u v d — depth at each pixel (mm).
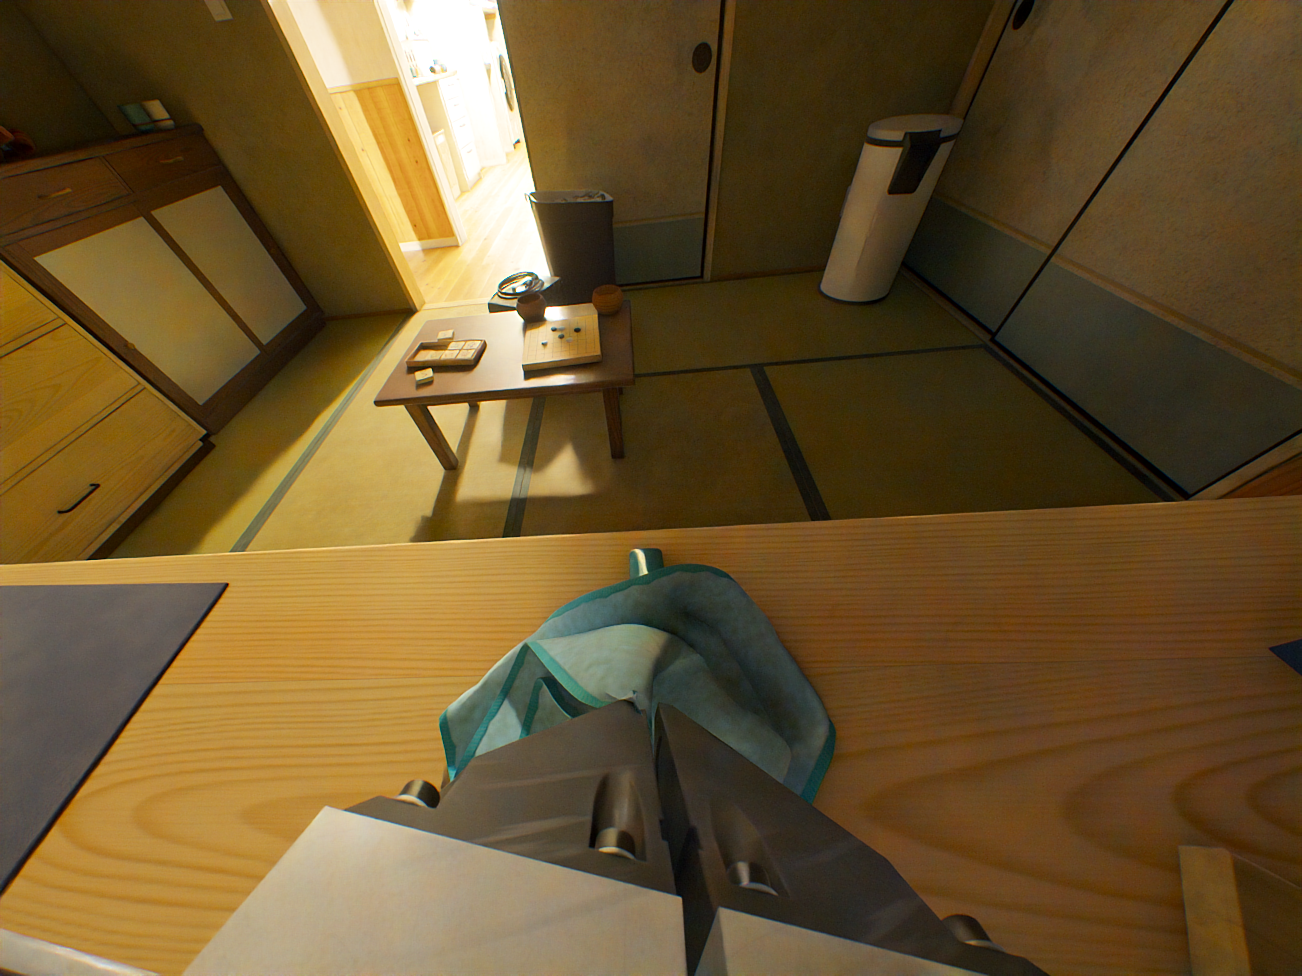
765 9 1401
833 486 1135
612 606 169
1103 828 132
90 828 161
